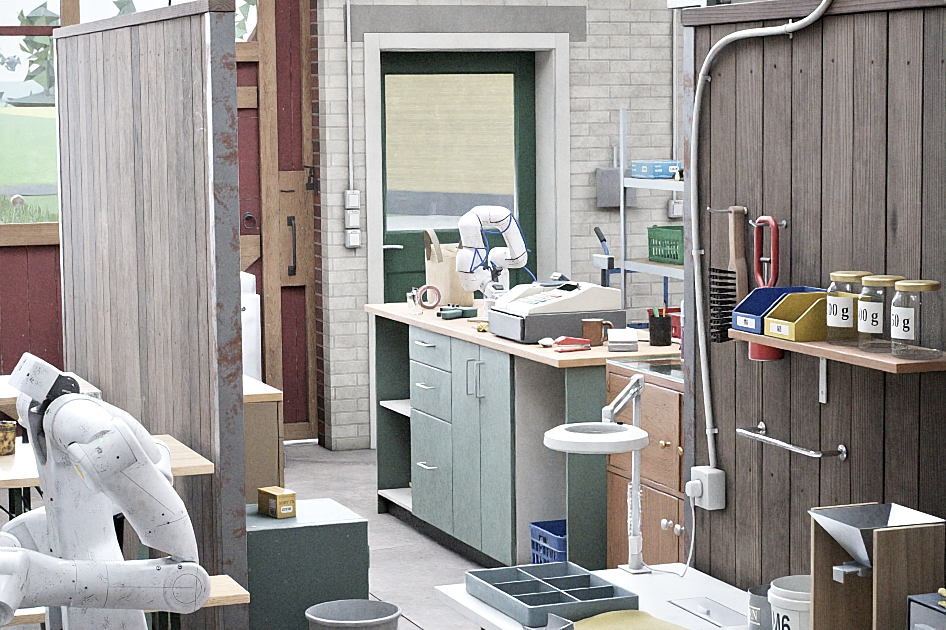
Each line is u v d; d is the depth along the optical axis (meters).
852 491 4.178
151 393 7.084
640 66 11.393
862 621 3.977
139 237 7.147
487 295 8.308
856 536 3.769
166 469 4.155
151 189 6.937
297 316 11.201
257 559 6.314
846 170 4.146
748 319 4.179
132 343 7.332
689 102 4.756
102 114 7.649
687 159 4.778
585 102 11.299
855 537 3.778
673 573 4.766
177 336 6.679
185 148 6.449
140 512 3.584
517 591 4.523
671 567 4.827
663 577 4.727
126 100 7.236
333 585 6.406
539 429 7.761
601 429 4.372
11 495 8.589
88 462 3.540
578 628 4.260
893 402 4.025
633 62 11.377
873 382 4.086
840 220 4.176
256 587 6.320
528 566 4.658
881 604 3.732
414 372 8.702
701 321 4.731
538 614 4.284
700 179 4.733
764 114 4.443
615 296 7.766
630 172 11.352
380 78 11.148
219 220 6.143
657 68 11.430
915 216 3.924
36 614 5.635
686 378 4.834
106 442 3.556
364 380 11.001
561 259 11.319
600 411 7.321
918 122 3.900
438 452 8.472
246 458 6.761
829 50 4.185
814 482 4.318
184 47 6.400
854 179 4.116
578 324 7.717
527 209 11.512
